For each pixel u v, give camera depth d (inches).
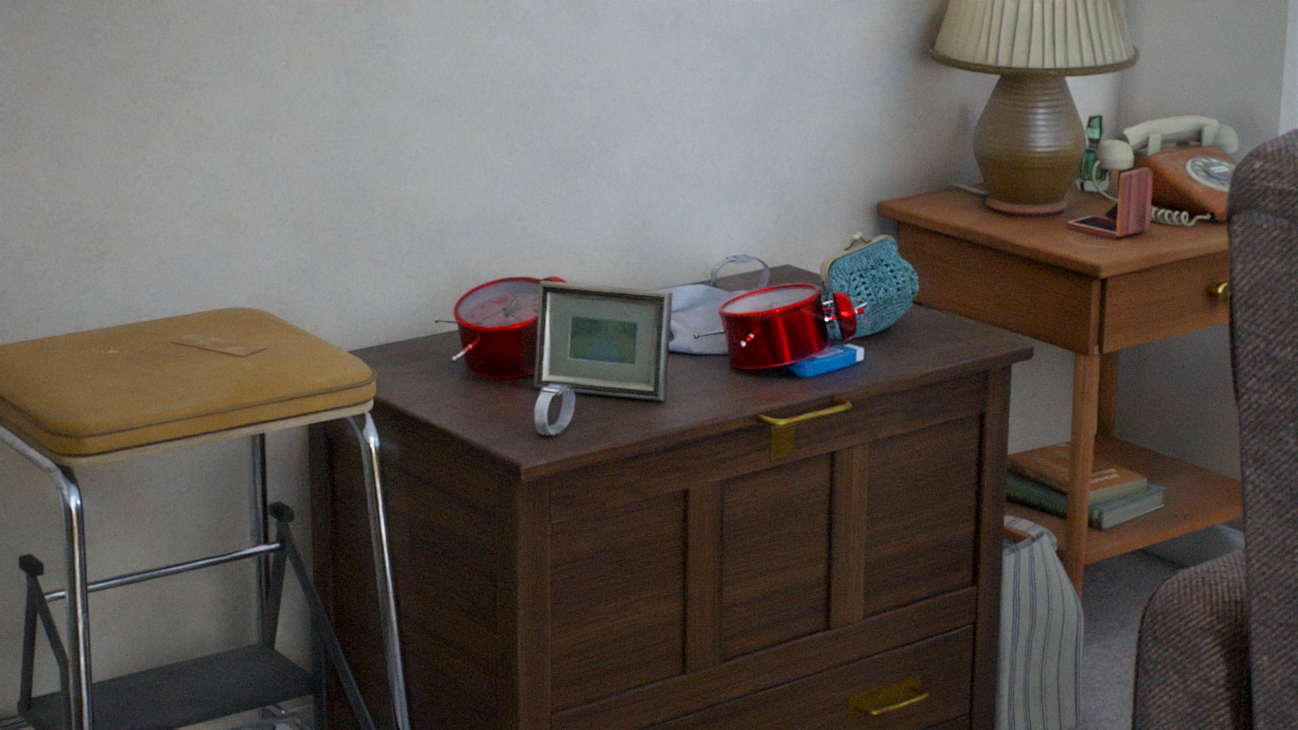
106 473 119.01
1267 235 79.29
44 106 112.89
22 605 117.99
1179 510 144.31
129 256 117.10
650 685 114.91
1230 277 82.59
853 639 121.95
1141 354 156.46
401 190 125.11
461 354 116.49
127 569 120.87
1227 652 89.02
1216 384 152.18
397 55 123.17
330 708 123.95
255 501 119.33
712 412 112.88
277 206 121.15
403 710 111.28
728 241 138.44
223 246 119.91
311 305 123.56
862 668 122.79
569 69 129.45
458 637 114.05
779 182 139.64
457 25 124.82
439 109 125.33
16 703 119.00
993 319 138.63
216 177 118.84
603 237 133.26
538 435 109.78
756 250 139.79
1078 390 134.49
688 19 133.26
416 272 126.76
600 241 133.20
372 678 120.84
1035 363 155.36
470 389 115.73
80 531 101.71
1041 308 135.65
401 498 115.88
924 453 122.29
